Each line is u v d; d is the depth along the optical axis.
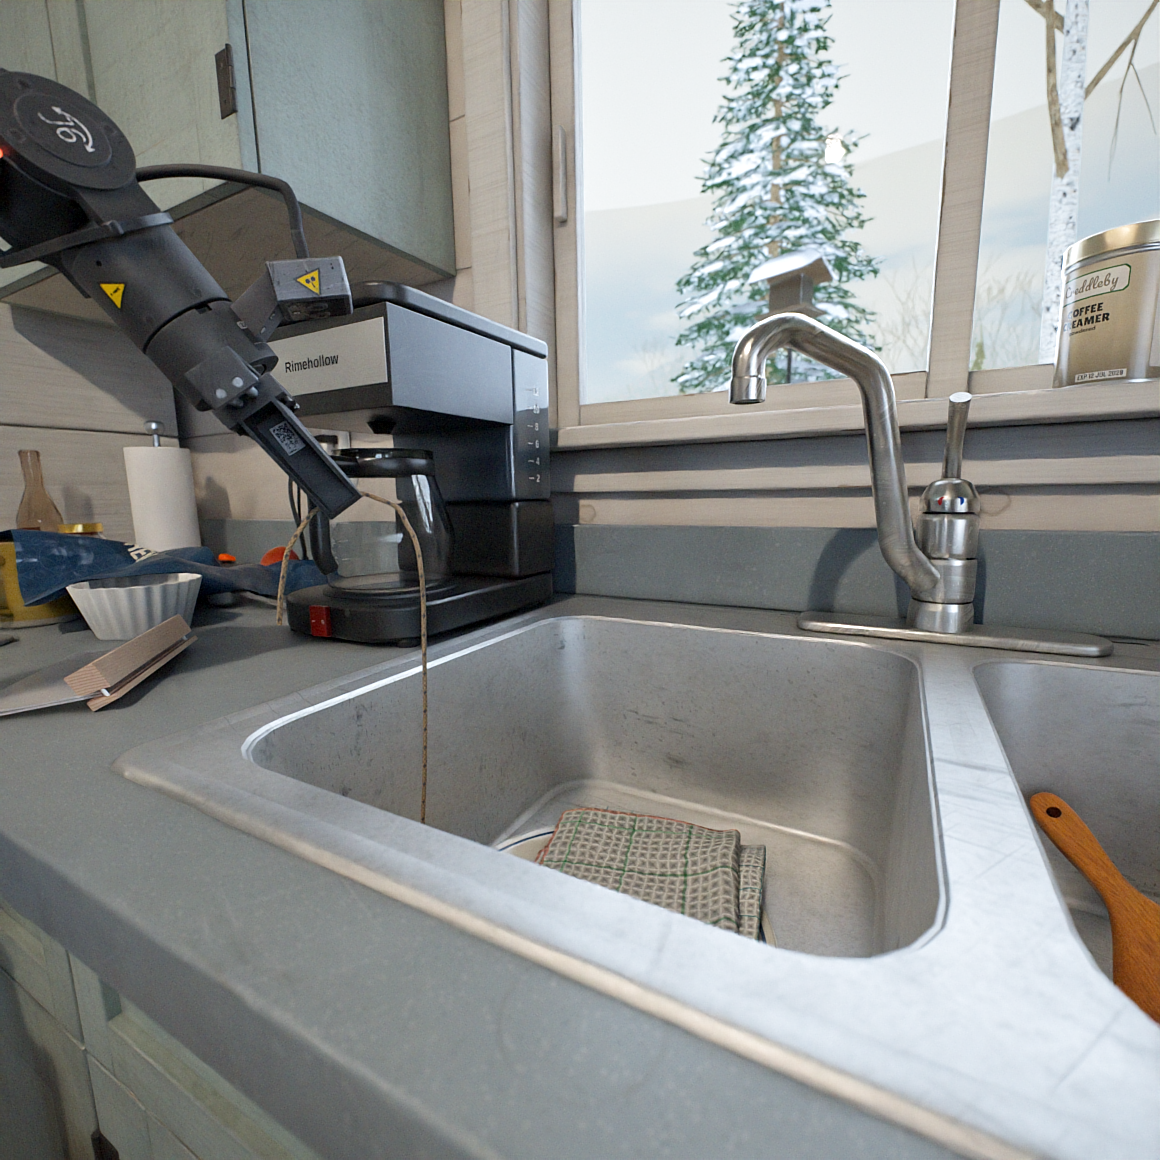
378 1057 0.148
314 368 0.532
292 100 0.616
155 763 0.305
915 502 0.615
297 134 0.623
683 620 0.629
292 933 0.190
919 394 0.661
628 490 0.757
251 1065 0.170
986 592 0.579
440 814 0.495
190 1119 0.286
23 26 0.732
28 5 0.720
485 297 0.816
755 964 0.172
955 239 0.625
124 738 0.348
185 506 1.074
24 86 0.277
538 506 0.704
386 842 0.235
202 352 0.317
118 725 0.368
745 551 0.689
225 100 0.570
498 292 0.805
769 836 0.564
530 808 0.614
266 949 0.184
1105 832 0.453
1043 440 0.545
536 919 0.189
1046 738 0.466
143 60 0.638
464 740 0.522
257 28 0.579
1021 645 0.488
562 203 0.821
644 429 0.684
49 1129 0.437
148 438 1.165
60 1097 0.384
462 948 0.183
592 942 0.179
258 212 0.652
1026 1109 0.130
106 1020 0.324
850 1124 0.130
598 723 0.665
